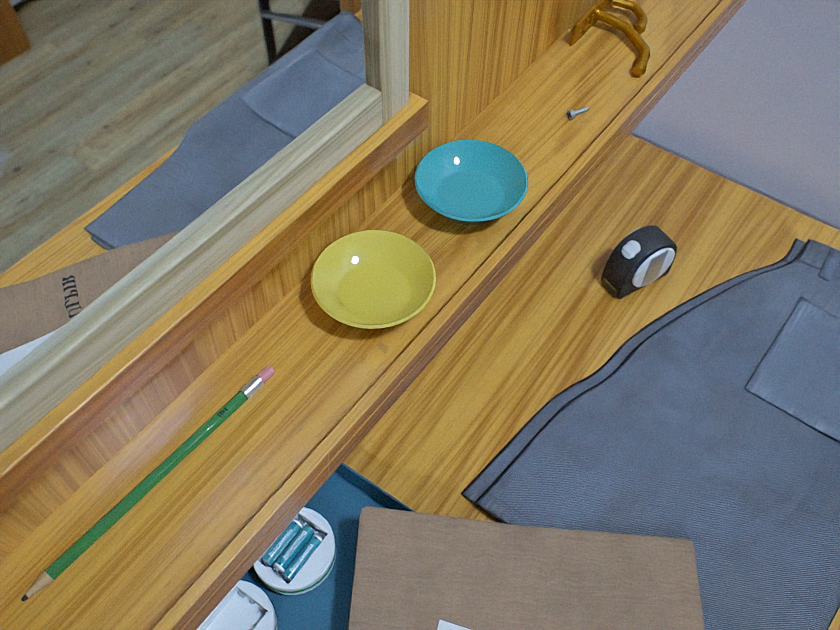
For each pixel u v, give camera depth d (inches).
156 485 17.38
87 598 15.99
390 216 22.05
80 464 16.89
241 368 19.13
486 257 21.23
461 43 21.29
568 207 36.23
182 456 17.56
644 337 31.96
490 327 32.32
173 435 18.08
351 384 18.91
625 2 27.16
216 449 17.89
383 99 18.06
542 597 25.48
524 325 32.40
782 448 28.73
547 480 28.03
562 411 29.74
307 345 19.54
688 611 25.12
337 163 17.79
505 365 31.27
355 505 27.77
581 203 36.38
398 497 28.04
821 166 35.44
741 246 34.98
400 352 19.45
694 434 29.14
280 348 19.48
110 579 16.21
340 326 19.88
